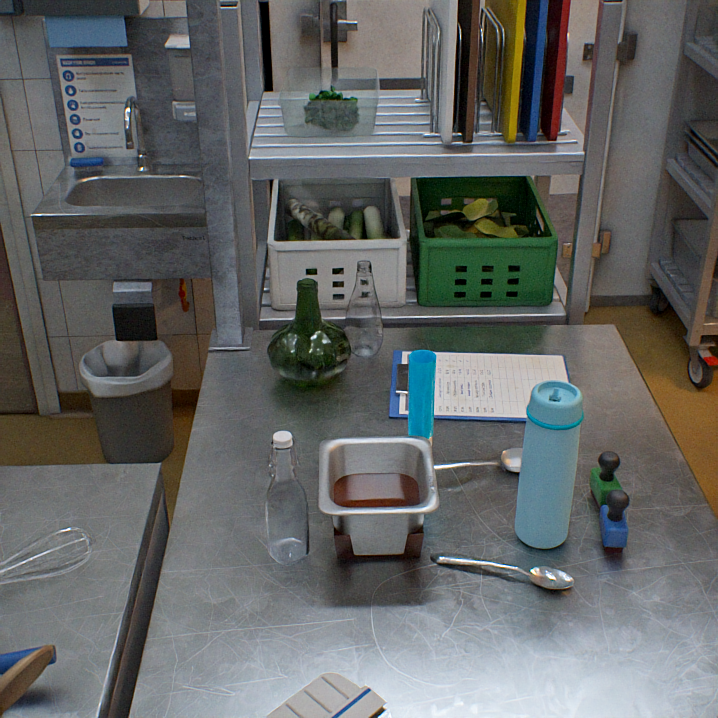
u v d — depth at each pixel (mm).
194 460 1566
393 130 1961
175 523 1433
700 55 3120
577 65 3298
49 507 1388
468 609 1280
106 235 2497
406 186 3499
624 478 1517
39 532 1342
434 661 1205
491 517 1440
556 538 1366
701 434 3092
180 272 2554
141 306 2562
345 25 3186
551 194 3526
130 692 1241
